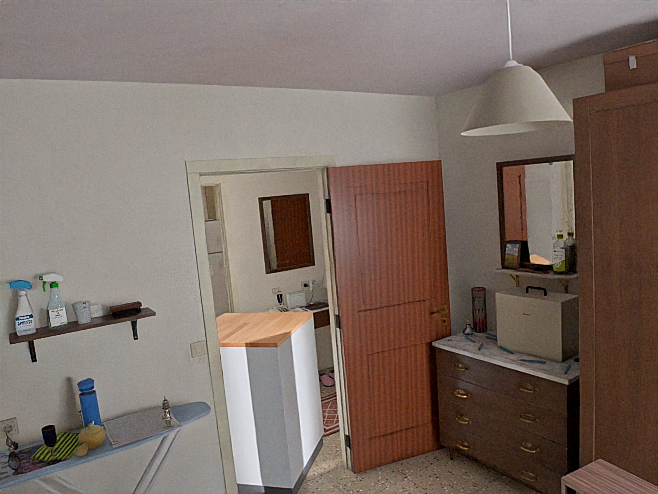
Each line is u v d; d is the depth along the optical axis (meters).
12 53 1.744
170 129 2.473
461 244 3.497
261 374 2.889
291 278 4.750
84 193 2.262
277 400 2.885
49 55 1.819
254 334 3.042
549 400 2.523
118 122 2.330
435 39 2.089
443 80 2.963
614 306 2.051
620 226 1.986
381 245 3.136
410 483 3.057
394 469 3.231
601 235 2.059
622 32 2.144
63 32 1.601
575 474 2.005
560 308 2.606
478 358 2.882
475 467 3.164
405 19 1.803
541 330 2.721
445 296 3.320
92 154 2.273
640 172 1.891
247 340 2.925
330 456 3.463
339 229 3.027
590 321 2.142
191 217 2.555
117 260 2.361
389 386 3.241
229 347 2.920
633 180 1.918
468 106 3.277
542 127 1.430
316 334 4.945
